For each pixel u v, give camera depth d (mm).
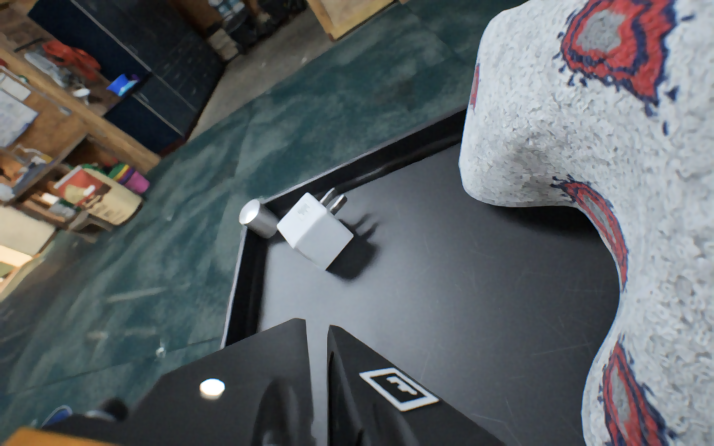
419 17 2201
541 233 141
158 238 2342
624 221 86
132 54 3473
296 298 199
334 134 1834
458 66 1561
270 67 3703
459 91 1433
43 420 1660
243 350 71
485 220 161
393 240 185
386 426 57
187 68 4289
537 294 128
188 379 56
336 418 72
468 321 136
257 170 2116
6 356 2582
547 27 87
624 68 60
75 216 3676
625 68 60
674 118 53
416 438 53
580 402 102
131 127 3512
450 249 161
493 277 141
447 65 1622
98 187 2769
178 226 2273
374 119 1691
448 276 153
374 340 154
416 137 211
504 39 115
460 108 196
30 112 3222
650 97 56
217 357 66
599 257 124
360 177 236
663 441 62
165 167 3527
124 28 3534
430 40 1896
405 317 152
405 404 62
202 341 1348
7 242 4121
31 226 4426
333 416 75
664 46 53
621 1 62
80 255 3225
